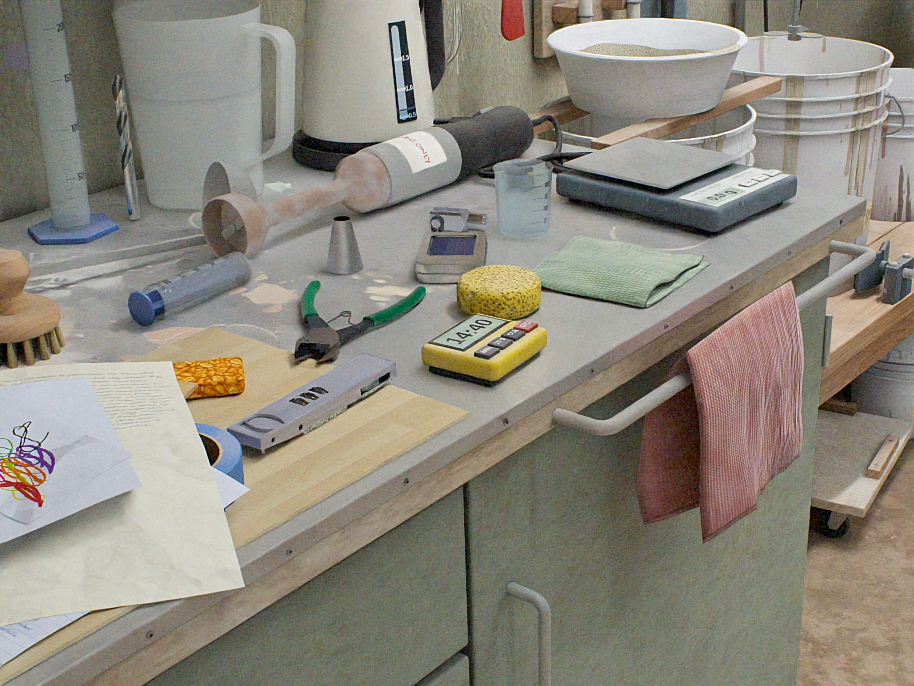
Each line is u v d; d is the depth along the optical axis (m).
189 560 0.834
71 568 0.824
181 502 0.865
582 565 1.223
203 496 0.871
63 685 0.758
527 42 2.109
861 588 2.326
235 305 1.234
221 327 1.189
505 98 2.099
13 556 0.838
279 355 1.122
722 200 1.363
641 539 1.298
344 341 1.142
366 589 0.991
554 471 1.150
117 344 1.162
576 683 1.265
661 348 1.190
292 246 1.372
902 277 2.245
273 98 1.735
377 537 0.946
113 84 1.402
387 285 1.266
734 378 1.170
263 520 0.887
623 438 1.227
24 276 1.123
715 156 1.468
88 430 0.942
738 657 1.541
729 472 1.187
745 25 2.613
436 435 0.995
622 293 1.208
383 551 0.996
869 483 2.454
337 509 0.905
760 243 1.338
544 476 1.140
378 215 1.451
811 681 2.106
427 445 0.981
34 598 0.804
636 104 1.818
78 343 1.167
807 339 1.485
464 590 1.088
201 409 1.036
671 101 1.815
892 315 2.234
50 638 0.777
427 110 1.619
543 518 1.154
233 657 0.899
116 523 0.851
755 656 1.578
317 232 1.408
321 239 1.388
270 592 0.874
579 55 1.805
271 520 0.887
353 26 1.548
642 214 1.402
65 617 0.790
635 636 1.335
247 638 0.905
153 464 0.895
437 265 1.259
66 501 0.867
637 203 1.400
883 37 3.107
